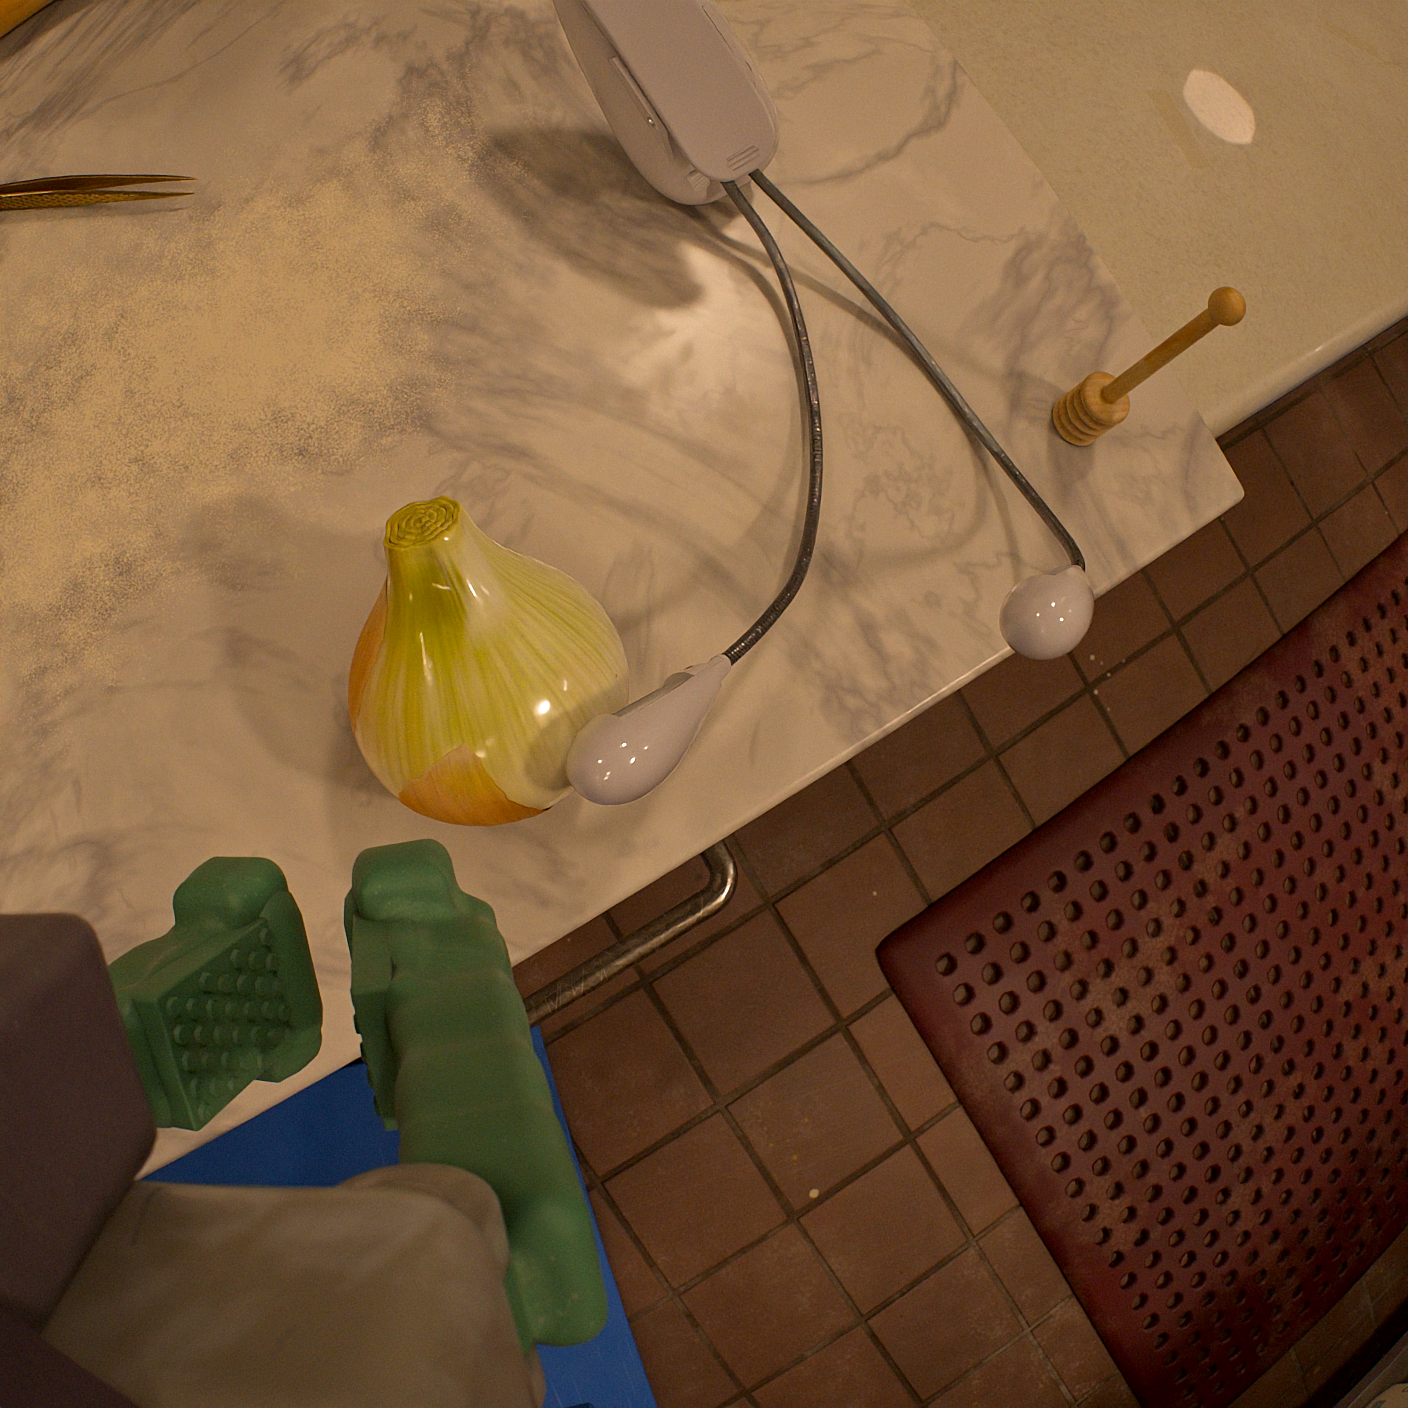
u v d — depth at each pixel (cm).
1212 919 140.5
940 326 42.7
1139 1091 134.5
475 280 39.3
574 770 29.2
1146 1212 130.7
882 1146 127.1
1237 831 141.6
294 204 38.4
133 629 35.0
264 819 34.9
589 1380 114.5
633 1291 118.7
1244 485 152.4
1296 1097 139.3
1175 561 147.7
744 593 39.3
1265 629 149.2
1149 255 49.9
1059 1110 130.6
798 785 38.7
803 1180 124.7
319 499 36.9
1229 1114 135.1
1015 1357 125.6
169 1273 6.8
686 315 40.6
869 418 41.4
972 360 42.7
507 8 41.5
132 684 34.7
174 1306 6.4
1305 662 148.3
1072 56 51.4
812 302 41.7
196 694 35.1
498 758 30.0
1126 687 143.0
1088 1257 128.5
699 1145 123.0
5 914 8.1
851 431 41.1
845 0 44.8
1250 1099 136.1
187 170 37.8
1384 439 160.9
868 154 43.5
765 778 38.4
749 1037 126.3
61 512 35.0
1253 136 53.3
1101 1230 130.5
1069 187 49.6
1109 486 43.0
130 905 33.6
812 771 38.8
